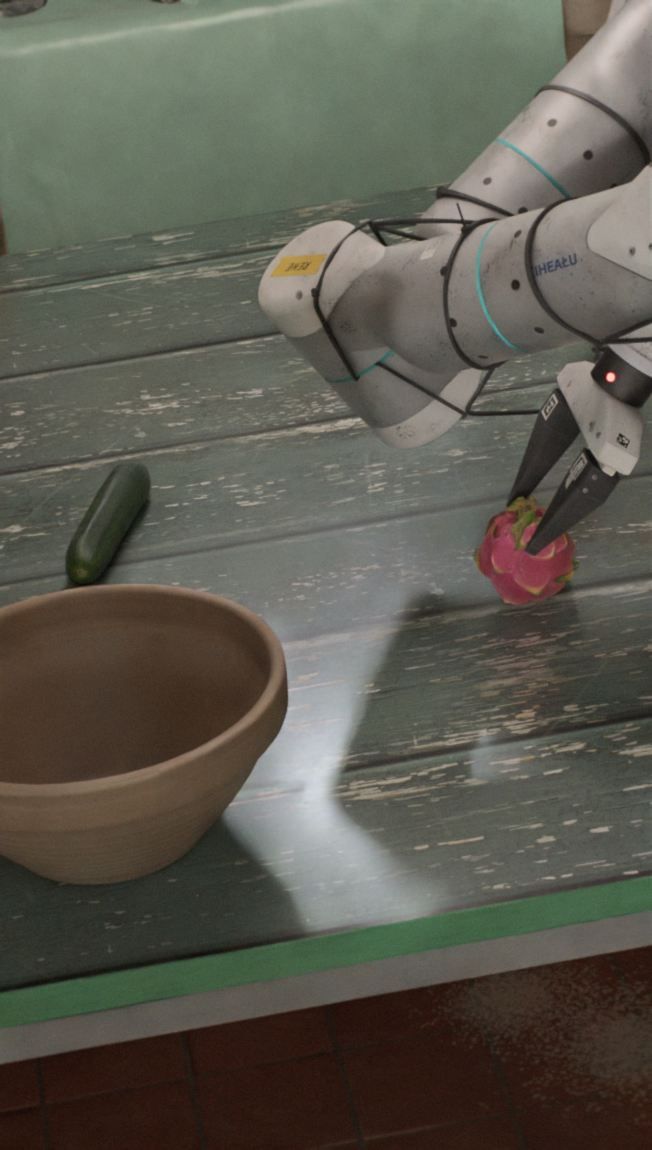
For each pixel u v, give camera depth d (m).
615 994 3.478
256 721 2.329
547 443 2.662
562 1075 3.370
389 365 2.672
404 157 3.617
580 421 2.593
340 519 2.844
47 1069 3.476
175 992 2.316
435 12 3.553
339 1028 3.481
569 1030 3.434
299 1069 3.428
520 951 2.356
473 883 2.347
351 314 2.622
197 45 3.531
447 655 2.625
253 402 3.062
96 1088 3.438
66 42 3.519
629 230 2.401
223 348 3.171
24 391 3.138
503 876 2.351
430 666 2.614
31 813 2.285
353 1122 3.345
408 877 2.363
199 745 2.483
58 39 3.520
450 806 2.436
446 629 2.661
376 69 3.569
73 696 2.519
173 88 3.545
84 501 2.927
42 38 3.521
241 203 3.615
